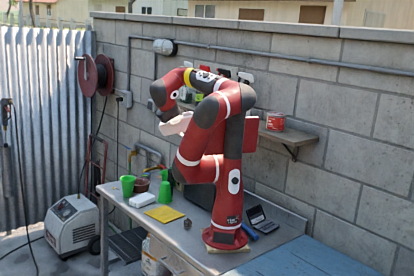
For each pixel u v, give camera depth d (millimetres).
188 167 1602
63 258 3035
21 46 2986
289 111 1957
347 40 1680
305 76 1862
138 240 2911
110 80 3154
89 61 3091
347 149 1748
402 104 1544
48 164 3360
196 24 2354
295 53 1887
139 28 2868
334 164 1807
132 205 2072
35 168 3305
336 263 1624
